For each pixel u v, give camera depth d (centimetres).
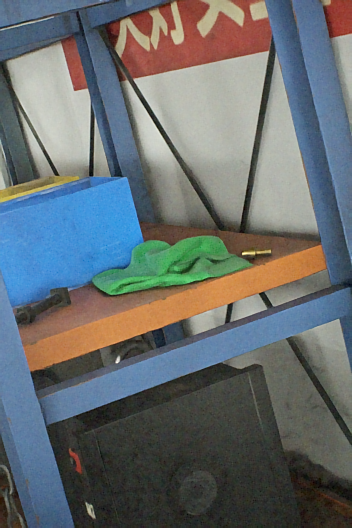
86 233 191.2
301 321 168.7
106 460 174.1
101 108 252.7
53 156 313.3
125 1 220.8
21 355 151.4
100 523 174.8
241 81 198.0
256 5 184.3
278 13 169.7
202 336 164.7
